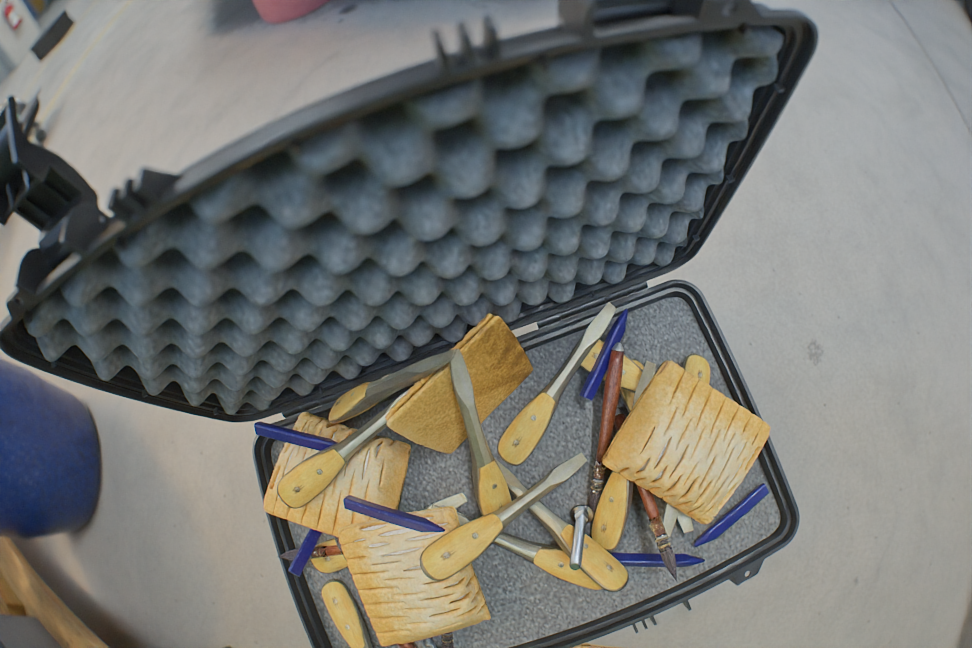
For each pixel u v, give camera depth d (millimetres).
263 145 124
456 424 365
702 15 141
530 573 347
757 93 221
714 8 139
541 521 348
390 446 362
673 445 318
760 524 355
